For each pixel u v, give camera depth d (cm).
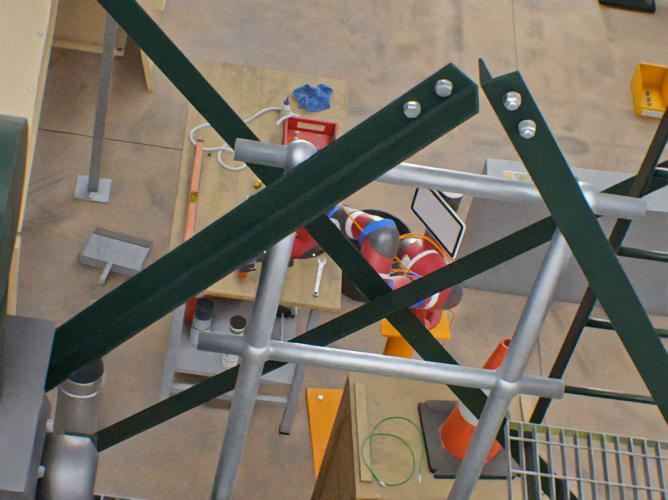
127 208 696.7
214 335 344.6
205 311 598.5
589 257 308.7
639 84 798.2
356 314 420.1
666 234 672.7
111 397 627.8
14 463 252.2
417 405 547.0
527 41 822.7
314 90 639.1
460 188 309.3
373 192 729.3
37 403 260.6
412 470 528.4
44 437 270.5
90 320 324.6
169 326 656.6
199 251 309.6
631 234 673.3
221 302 629.8
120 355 642.4
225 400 636.3
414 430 539.6
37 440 264.4
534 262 686.8
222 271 305.8
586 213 300.5
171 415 444.6
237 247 306.6
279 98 639.4
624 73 818.7
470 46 812.0
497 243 402.0
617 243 370.2
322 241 406.3
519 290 699.4
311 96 642.1
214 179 602.9
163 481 605.8
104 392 628.8
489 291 700.4
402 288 414.7
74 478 268.7
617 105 800.6
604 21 845.2
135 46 768.5
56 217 686.2
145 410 453.4
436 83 278.3
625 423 663.4
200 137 616.8
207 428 625.7
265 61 777.3
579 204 298.9
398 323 427.2
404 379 553.7
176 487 605.0
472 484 375.6
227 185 601.9
